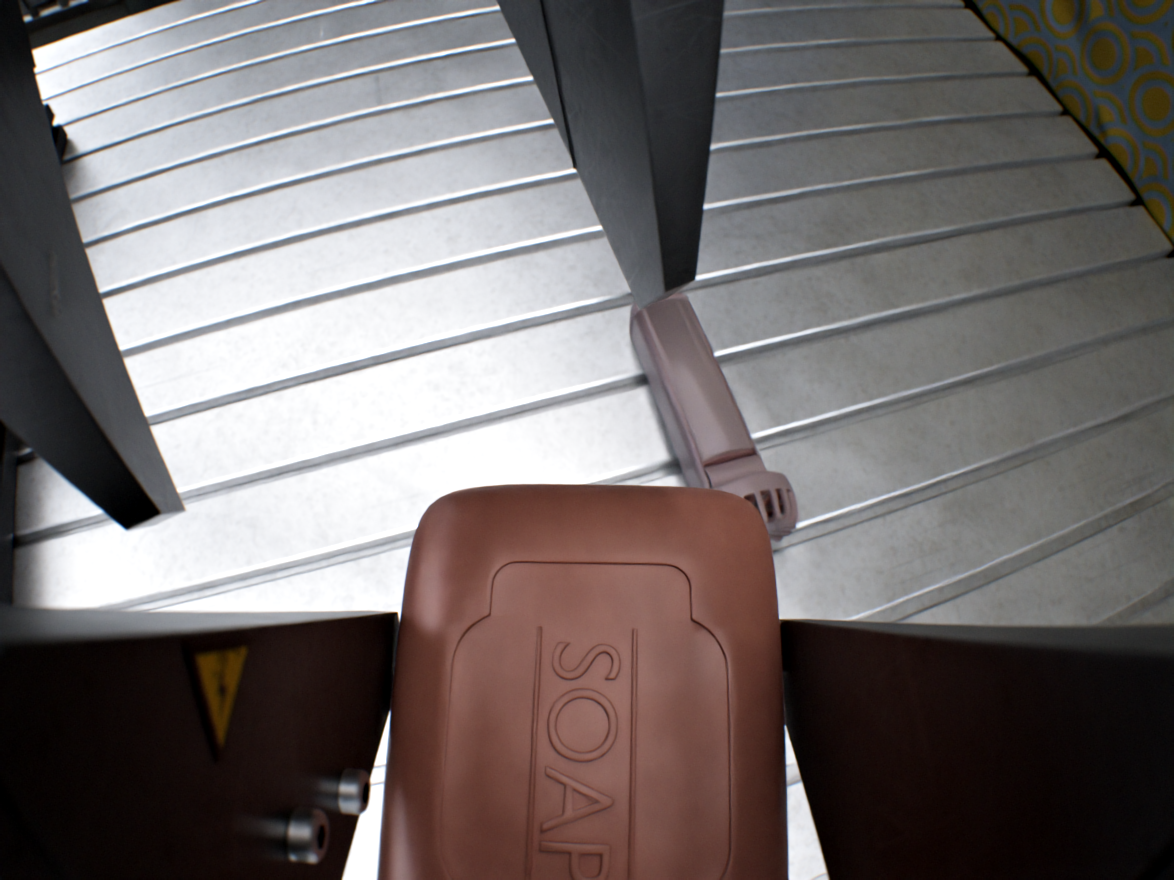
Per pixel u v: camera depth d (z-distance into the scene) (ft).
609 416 1.360
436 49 1.869
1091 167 1.761
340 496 1.276
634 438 1.341
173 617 0.204
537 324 1.498
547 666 0.337
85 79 1.866
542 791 0.311
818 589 1.216
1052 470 1.326
